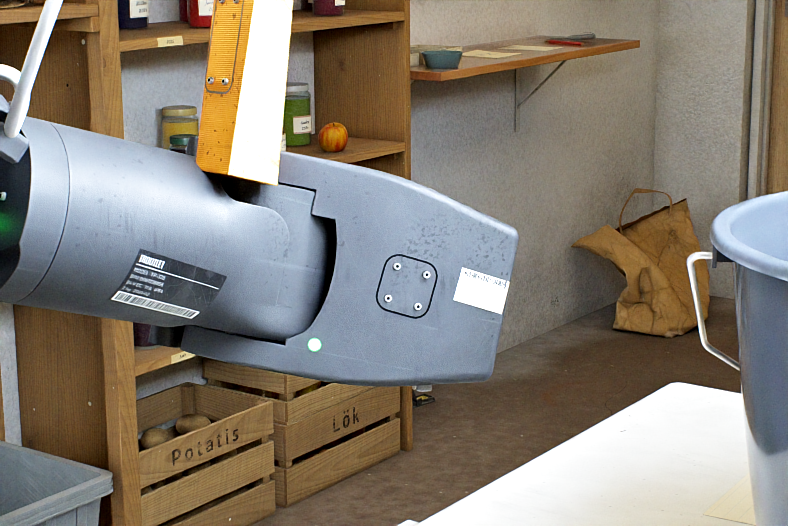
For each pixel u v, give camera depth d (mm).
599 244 4841
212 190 567
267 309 581
